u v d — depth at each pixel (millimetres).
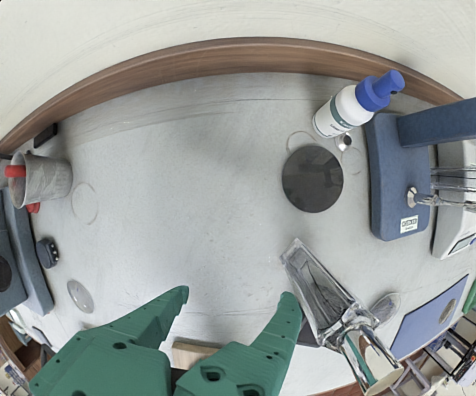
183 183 187
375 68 133
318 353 217
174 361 201
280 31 116
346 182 186
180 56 128
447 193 160
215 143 182
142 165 184
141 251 196
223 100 176
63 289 208
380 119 152
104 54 105
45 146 179
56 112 146
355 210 190
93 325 215
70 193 188
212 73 167
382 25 78
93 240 195
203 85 174
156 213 191
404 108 173
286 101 176
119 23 77
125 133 180
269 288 201
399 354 225
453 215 149
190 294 202
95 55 101
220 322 207
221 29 112
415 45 83
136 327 57
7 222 152
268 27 111
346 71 153
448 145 147
